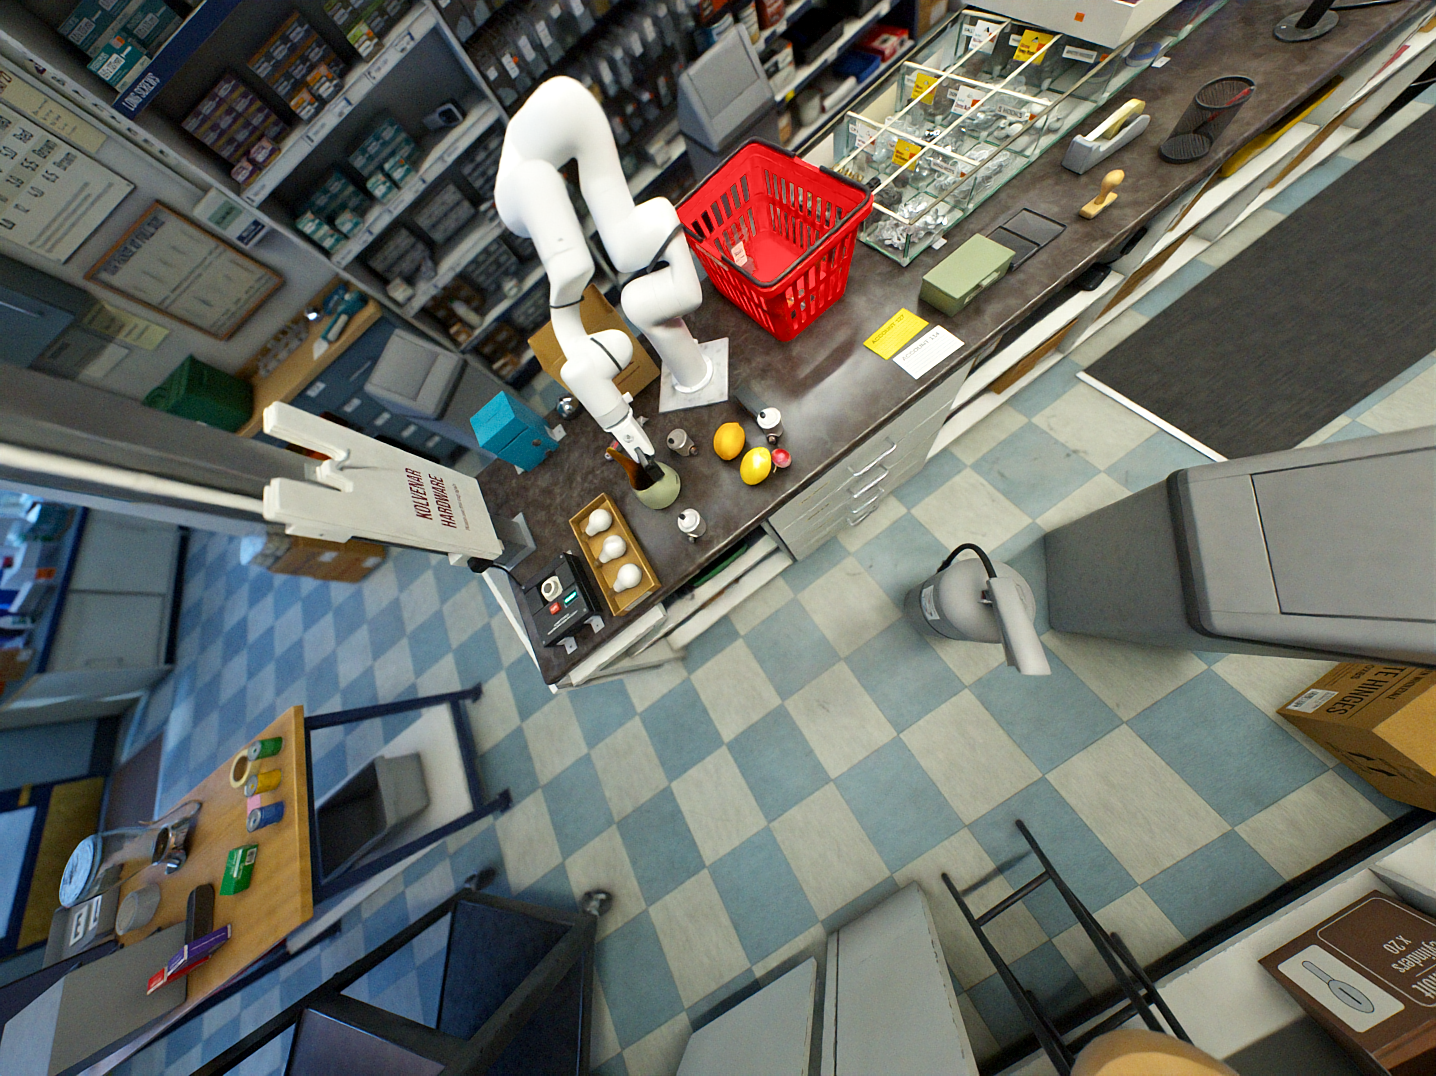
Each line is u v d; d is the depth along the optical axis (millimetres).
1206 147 784
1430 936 782
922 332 875
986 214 910
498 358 2477
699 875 1430
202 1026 1970
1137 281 1329
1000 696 1291
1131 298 1415
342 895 1719
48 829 2608
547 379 2589
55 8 1171
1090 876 1103
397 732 2116
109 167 1415
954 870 1202
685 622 1621
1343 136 1341
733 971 1312
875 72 2265
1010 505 1449
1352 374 1232
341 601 2621
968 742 1284
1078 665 1248
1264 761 1059
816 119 2303
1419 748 853
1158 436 1359
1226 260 1451
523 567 1066
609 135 634
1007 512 1446
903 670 1407
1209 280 1447
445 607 2276
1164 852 1070
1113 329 1511
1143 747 1144
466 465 2605
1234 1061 881
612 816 1598
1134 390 1422
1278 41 802
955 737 1299
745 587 1579
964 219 926
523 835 1702
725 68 1597
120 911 1250
